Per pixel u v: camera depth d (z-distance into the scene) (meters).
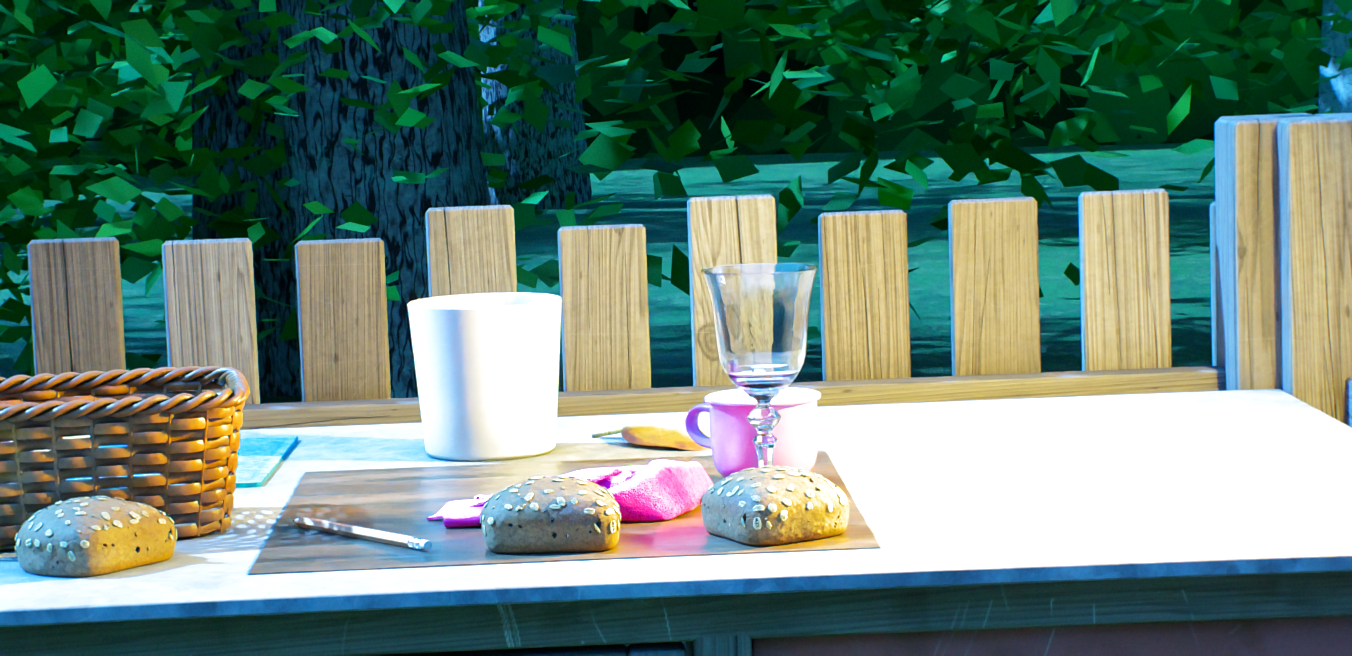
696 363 3.062
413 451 2.778
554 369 2.727
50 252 3.033
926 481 2.503
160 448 2.336
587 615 2.172
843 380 3.062
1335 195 2.931
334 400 3.055
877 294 3.059
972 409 2.918
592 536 2.225
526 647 2.175
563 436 2.838
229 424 2.356
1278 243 2.973
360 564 2.218
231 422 2.362
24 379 2.490
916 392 3.030
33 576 2.230
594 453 2.724
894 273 3.057
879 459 2.629
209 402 2.334
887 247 3.054
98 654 2.165
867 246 3.054
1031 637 2.202
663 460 2.383
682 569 2.157
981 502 2.392
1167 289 3.067
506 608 2.170
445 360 2.691
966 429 2.788
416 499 2.500
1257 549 2.158
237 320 3.045
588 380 3.060
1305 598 2.184
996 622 2.180
